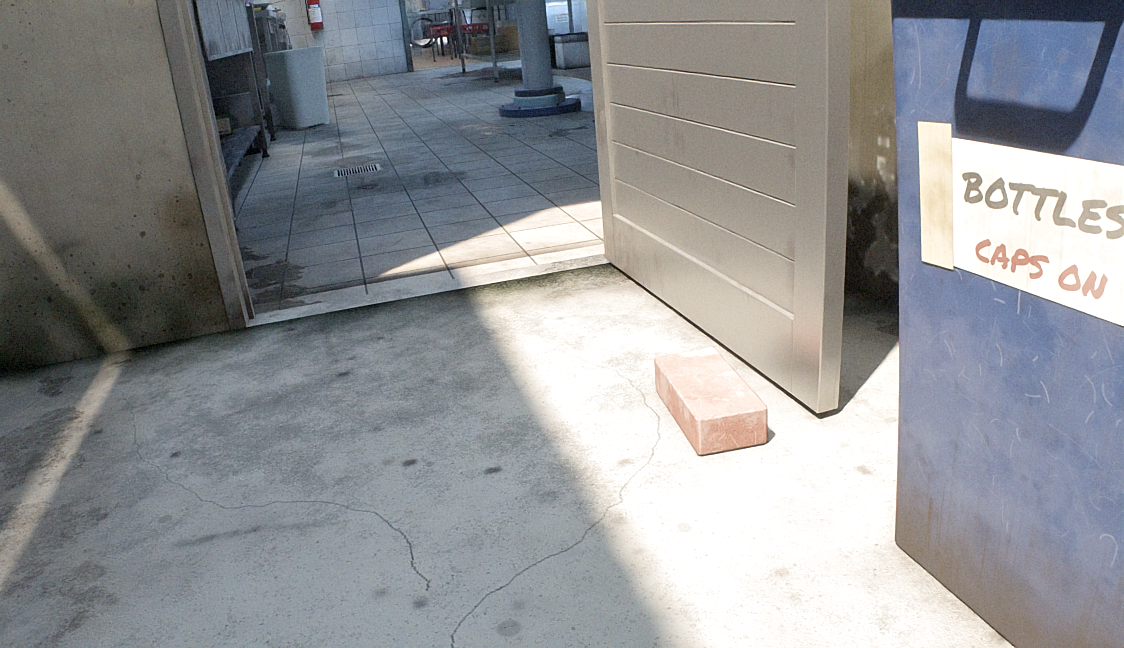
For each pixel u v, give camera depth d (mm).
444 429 1195
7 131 1418
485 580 868
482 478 1061
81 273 1548
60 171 1471
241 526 996
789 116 1049
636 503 979
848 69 944
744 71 1132
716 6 1165
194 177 1552
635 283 1721
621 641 765
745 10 1093
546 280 1790
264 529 987
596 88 1688
